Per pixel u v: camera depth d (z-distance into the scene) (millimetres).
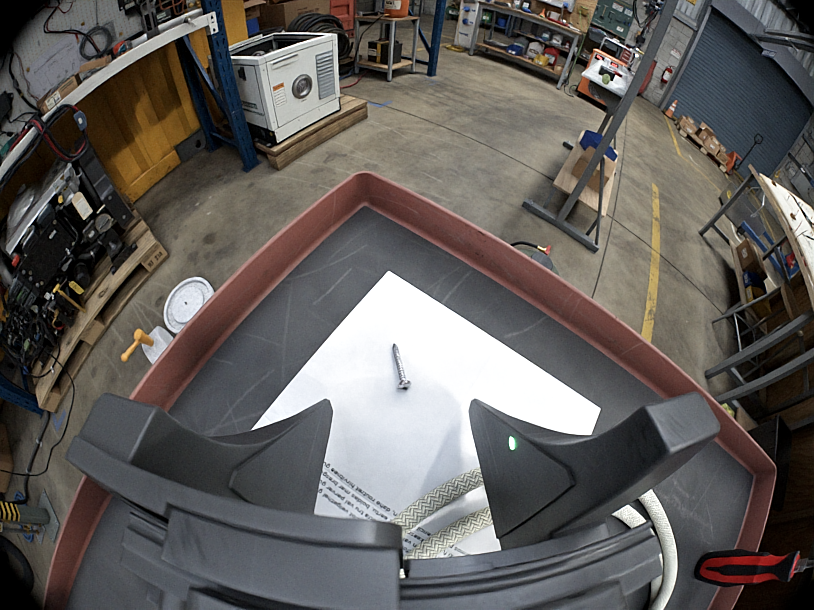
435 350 174
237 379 154
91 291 908
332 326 176
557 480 61
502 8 2249
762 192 3105
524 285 192
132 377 893
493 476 107
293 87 1232
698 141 3084
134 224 1116
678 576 95
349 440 145
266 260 168
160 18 476
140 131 1116
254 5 1434
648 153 2334
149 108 1089
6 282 368
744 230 1887
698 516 119
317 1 1804
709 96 2840
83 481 76
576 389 169
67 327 801
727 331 1309
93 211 790
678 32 2337
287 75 1148
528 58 2823
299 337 170
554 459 65
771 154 2369
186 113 1369
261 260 164
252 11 1538
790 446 480
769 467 108
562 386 169
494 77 2626
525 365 174
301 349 167
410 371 166
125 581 66
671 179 2149
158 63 908
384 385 161
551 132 2070
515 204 1536
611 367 178
